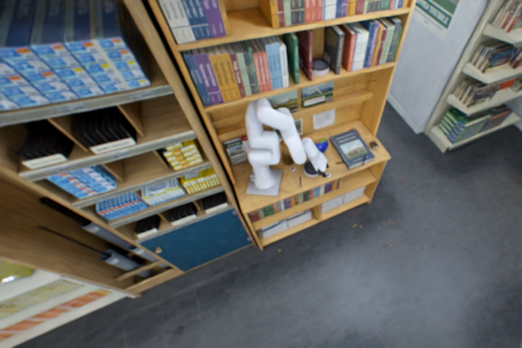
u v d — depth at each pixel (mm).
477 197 2696
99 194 1085
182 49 941
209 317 1903
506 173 2914
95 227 1537
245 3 1111
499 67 2330
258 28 1040
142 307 1911
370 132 2038
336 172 1798
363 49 1344
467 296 2126
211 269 2093
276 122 1283
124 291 1780
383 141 3044
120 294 1856
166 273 1858
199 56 1003
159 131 1025
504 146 3158
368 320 1971
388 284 2133
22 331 1718
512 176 2896
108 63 758
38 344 1769
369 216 2476
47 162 894
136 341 1798
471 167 2924
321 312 1978
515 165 2994
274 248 2231
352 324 1948
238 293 2008
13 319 1515
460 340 1944
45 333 1802
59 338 1790
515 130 3341
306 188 1706
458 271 2238
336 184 2053
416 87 2910
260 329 1885
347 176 2205
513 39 1956
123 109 895
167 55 923
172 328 1851
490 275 2240
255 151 1441
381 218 2473
